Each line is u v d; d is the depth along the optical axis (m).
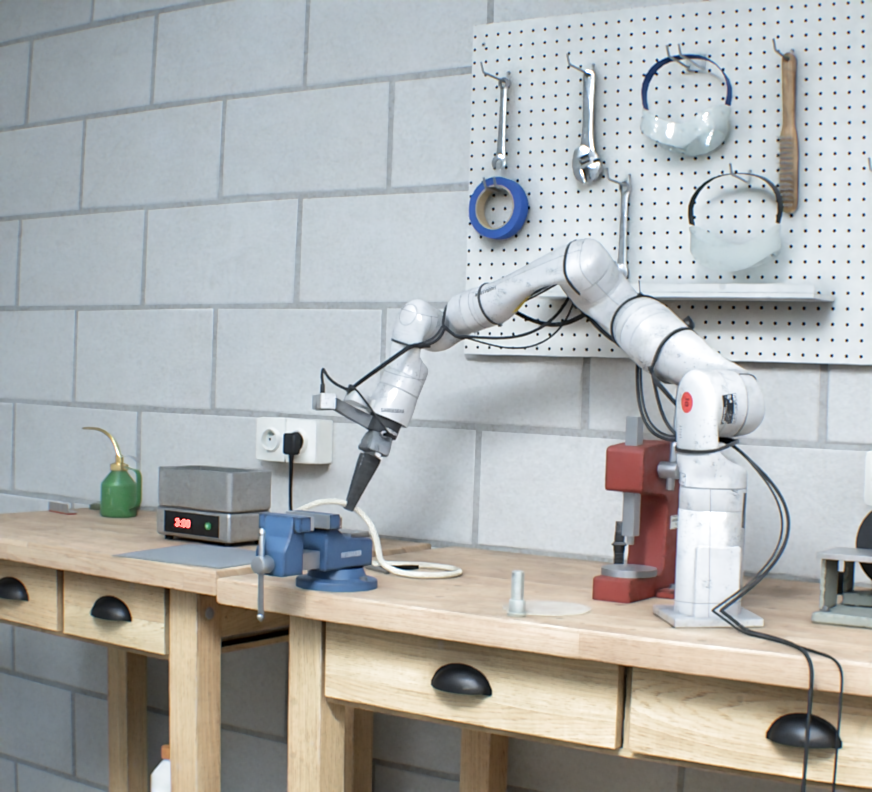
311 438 2.947
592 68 2.614
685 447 2.000
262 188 3.090
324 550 2.187
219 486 2.674
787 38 2.408
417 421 2.873
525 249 2.703
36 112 3.512
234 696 3.148
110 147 3.356
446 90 2.829
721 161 2.482
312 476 3.018
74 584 2.636
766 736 1.839
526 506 2.735
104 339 3.365
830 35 2.365
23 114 3.539
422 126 2.861
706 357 2.082
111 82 3.359
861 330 2.347
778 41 2.418
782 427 2.453
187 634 2.478
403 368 2.475
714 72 2.486
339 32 2.975
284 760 3.072
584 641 1.927
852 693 1.721
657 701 1.929
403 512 2.891
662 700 1.925
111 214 3.354
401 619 2.092
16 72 3.558
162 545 2.666
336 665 2.231
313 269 3.015
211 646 2.499
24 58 3.541
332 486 2.989
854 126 2.346
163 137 3.257
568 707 2.005
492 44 2.739
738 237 2.467
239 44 3.131
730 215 2.475
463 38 2.806
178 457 3.233
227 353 3.147
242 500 2.688
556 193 2.665
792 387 2.443
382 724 2.924
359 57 2.946
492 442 2.777
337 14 2.978
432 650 2.131
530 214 2.696
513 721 2.055
